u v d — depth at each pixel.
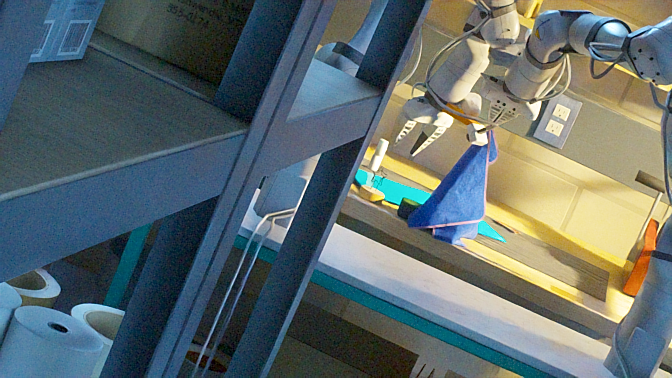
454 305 2.550
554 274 2.949
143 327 0.936
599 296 2.929
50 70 0.801
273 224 2.533
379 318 3.658
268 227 2.528
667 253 2.536
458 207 2.801
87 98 0.771
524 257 2.988
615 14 3.461
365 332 3.283
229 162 0.865
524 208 3.554
